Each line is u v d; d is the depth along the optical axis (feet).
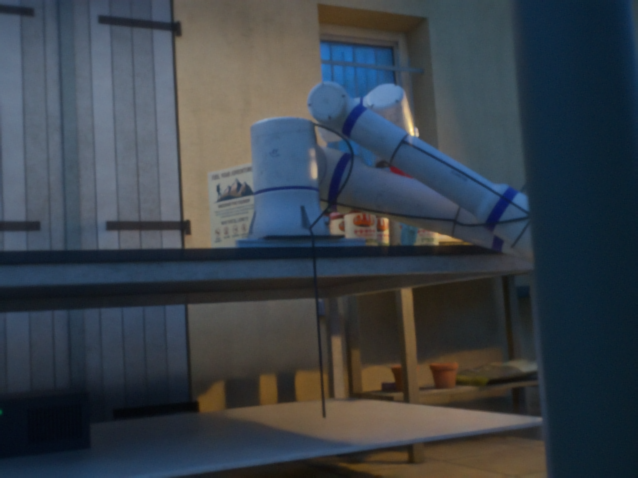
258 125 6.162
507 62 13.265
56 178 9.972
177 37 10.864
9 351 9.503
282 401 10.876
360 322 11.525
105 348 9.978
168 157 10.616
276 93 11.395
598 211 1.227
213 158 10.875
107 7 10.511
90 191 10.131
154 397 10.161
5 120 9.798
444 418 7.525
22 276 5.112
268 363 10.856
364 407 9.001
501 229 5.883
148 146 10.520
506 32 13.333
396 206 6.516
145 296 9.534
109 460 6.203
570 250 1.242
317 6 11.978
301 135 6.122
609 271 1.217
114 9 10.546
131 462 6.031
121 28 10.555
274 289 10.251
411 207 6.473
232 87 11.119
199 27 11.018
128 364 10.072
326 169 6.597
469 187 5.953
